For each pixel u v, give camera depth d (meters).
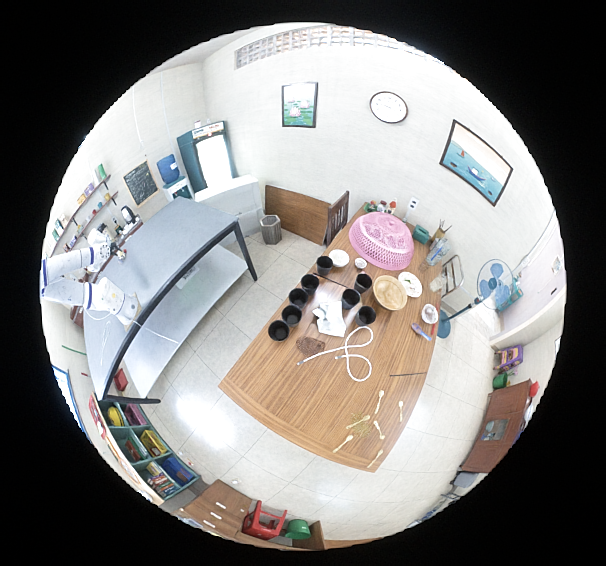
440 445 0.658
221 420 0.955
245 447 0.839
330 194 1.514
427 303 0.776
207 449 0.753
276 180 1.728
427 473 0.455
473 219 0.730
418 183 0.901
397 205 1.177
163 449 0.551
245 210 1.745
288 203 1.831
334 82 0.505
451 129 0.355
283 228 2.155
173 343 1.071
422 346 0.645
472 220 0.743
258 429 0.953
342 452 0.406
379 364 0.614
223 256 1.589
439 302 0.780
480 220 0.678
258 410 0.506
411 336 0.677
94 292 0.340
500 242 0.598
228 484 0.539
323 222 1.752
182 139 1.037
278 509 0.392
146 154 0.848
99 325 0.496
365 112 0.663
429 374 1.167
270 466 0.749
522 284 0.893
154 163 1.053
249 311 1.523
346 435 0.451
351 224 1.108
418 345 0.650
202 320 1.442
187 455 0.643
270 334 0.614
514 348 0.682
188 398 1.011
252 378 0.577
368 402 0.526
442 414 0.888
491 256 0.749
